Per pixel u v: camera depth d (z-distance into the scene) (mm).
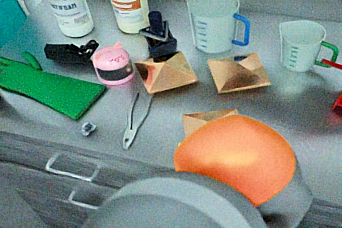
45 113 1165
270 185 524
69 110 1146
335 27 1269
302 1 1256
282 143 540
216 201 391
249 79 1138
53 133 1126
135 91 1186
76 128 1129
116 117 1140
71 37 1327
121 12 1249
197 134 537
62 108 1151
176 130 1103
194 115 1087
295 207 544
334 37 1247
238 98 1146
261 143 512
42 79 1209
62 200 1525
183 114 1099
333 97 1126
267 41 1257
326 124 1080
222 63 1168
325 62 1115
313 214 1065
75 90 1183
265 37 1267
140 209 363
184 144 541
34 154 1245
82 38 1321
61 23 1287
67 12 1242
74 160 1200
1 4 1595
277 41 1254
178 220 357
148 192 385
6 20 1662
